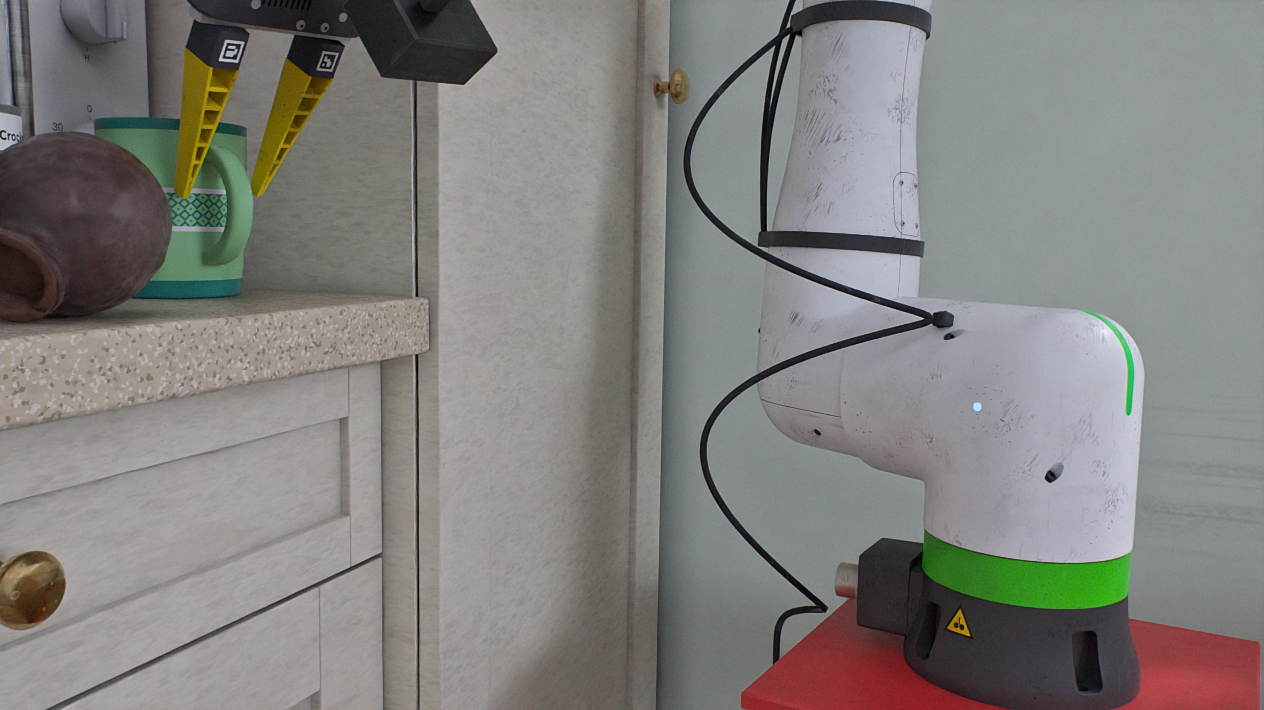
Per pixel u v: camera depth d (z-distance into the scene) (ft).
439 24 1.836
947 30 3.416
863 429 2.572
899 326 2.447
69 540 1.751
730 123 3.703
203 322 1.783
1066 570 2.260
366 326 2.195
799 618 3.788
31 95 2.153
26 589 1.535
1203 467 3.273
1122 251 3.295
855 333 2.616
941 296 3.503
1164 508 3.323
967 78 3.408
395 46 1.789
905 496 3.610
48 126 2.358
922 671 2.426
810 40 2.796
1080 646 2.312
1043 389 2.225
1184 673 2.483
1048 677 2.263
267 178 2.277
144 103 2.601
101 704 1.799
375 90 2.417
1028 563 2.268
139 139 2.143
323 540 2.318
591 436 3.320
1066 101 3.311
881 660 2.519
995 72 3.377
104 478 1.808
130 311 1.908
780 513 3.775
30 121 2.153
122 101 2.539
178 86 2.618
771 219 3.684
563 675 3.229
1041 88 3.333
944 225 3.478
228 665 2.072
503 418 2.783
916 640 2.471
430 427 2.458
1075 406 2.218
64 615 1.752
